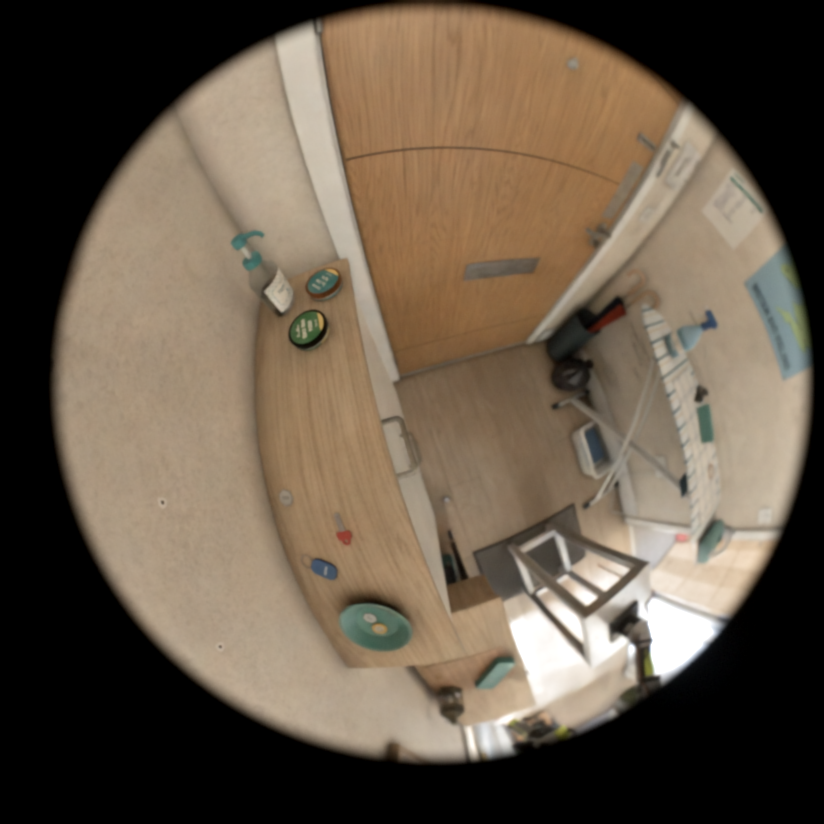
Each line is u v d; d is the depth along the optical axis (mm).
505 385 1423
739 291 237
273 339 346
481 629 350
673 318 631
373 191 350
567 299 1023
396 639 183
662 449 809
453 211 454
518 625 863
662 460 801
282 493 263
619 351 1052
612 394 1186
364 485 277
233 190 204
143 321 96
